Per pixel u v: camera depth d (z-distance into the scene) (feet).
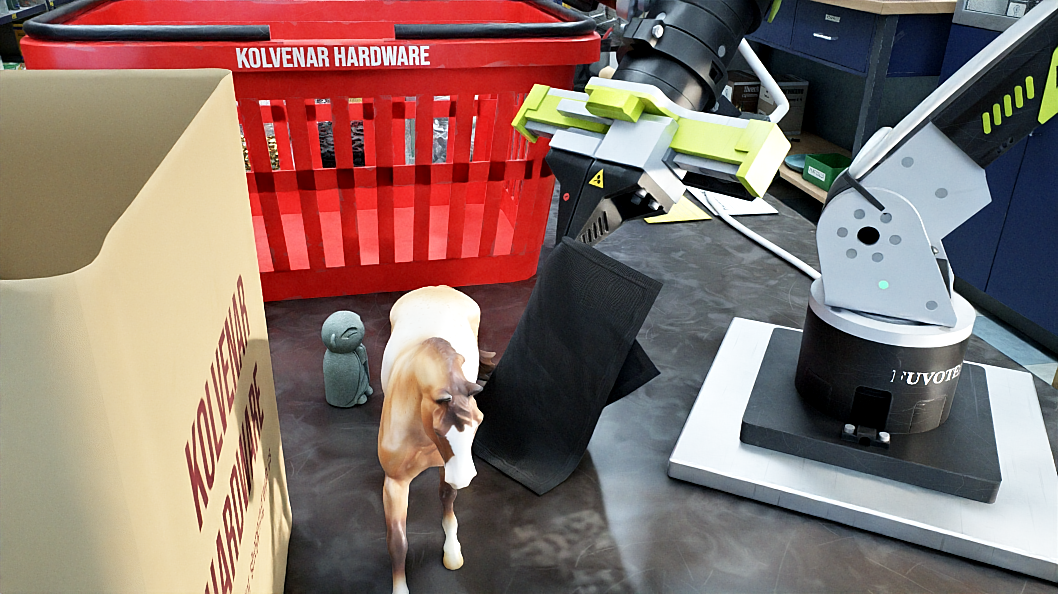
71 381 0.561
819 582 1.418
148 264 0.695
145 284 0.683
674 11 1.529
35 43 1.884
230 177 1.125
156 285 0.716
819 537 1.519
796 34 11.009
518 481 1.642
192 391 0.822
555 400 1.638
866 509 1.521
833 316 1.639
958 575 1.443
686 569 1.439
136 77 1.177
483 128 3.076
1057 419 1.891
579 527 1.530
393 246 2.373
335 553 1.461
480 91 2.189
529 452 1.697
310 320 2.273
